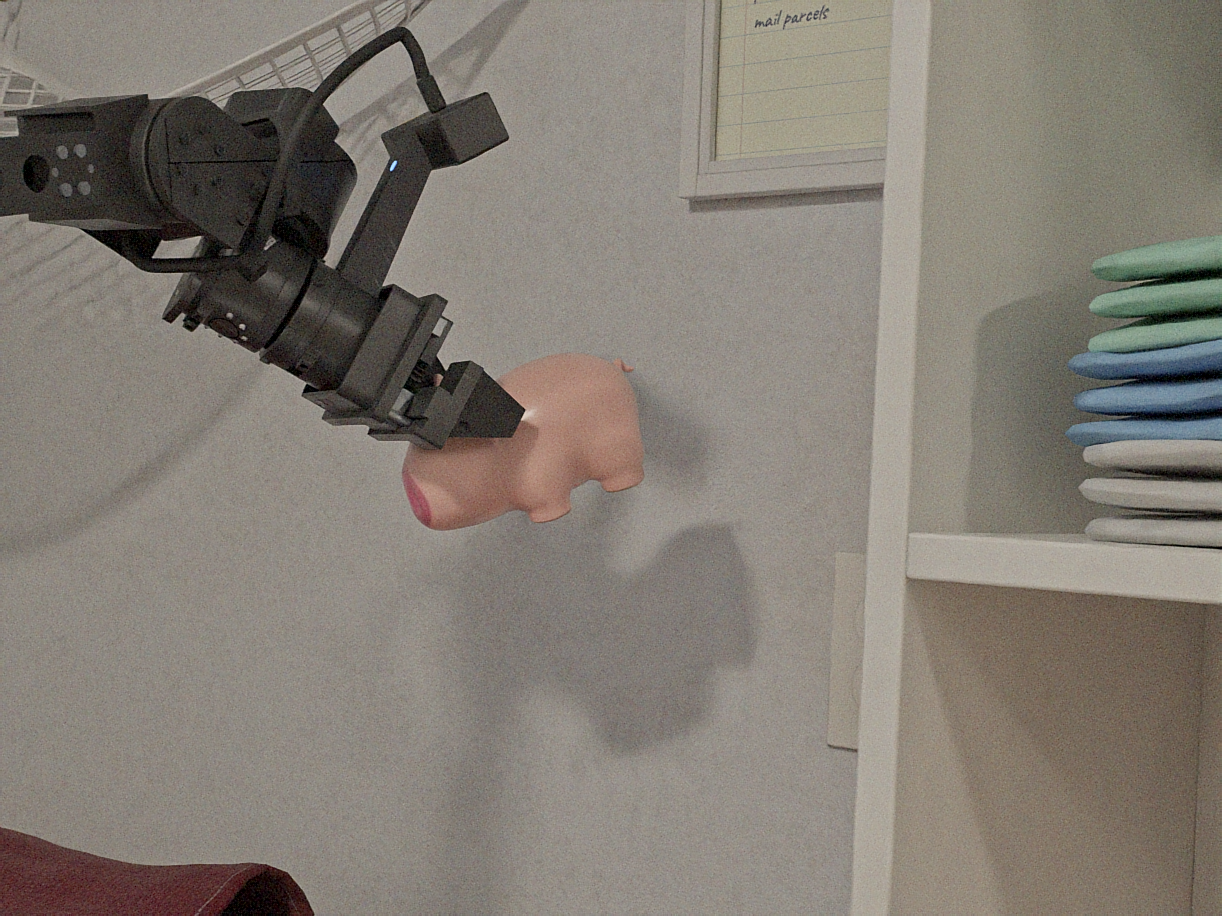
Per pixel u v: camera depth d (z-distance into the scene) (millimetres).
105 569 1573
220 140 870
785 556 1134
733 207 1169
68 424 1616
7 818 1651
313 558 1407
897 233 727
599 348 1235
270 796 1428
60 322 1629
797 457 1131
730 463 1163
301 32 1203
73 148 810
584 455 971
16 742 1647
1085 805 846
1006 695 785
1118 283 856
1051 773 819
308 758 1402
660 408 1200
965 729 760
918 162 722
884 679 723
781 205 1146
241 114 944
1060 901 830
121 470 1564
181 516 1511
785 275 1142
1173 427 685
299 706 1411
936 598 739
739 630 1154
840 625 1101
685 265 1192
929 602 735
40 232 1654
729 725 1156
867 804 726
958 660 754
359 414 934
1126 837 880
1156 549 656
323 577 1399
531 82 1284
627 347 1220
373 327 922
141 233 913
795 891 1120
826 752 1110
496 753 1280
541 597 1259
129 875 1281
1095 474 844
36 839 1397
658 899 1186
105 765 1563
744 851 1145
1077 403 722
